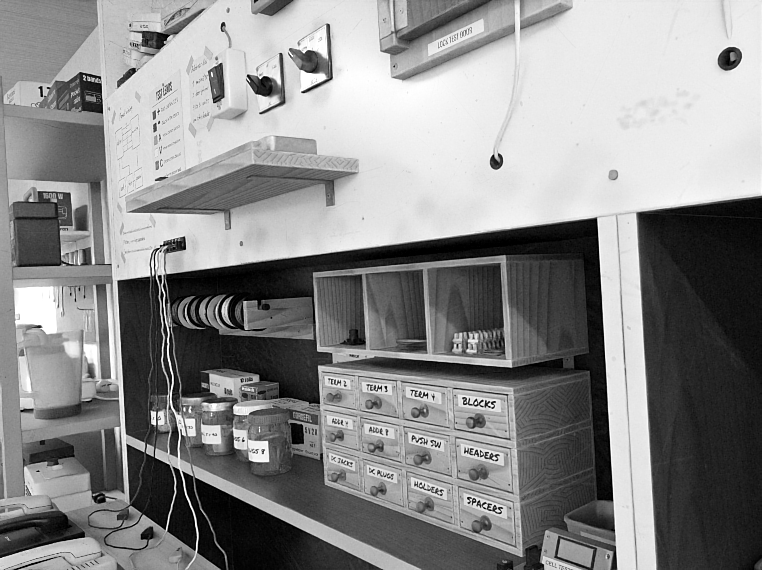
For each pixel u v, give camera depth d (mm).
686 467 507
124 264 1397
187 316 1383
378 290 900
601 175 496
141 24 1308
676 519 494
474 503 743
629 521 490
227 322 1254
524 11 524
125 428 1442
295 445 1180
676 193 451
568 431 751
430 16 580
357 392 912
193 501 1533
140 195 908
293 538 1356
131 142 1326
